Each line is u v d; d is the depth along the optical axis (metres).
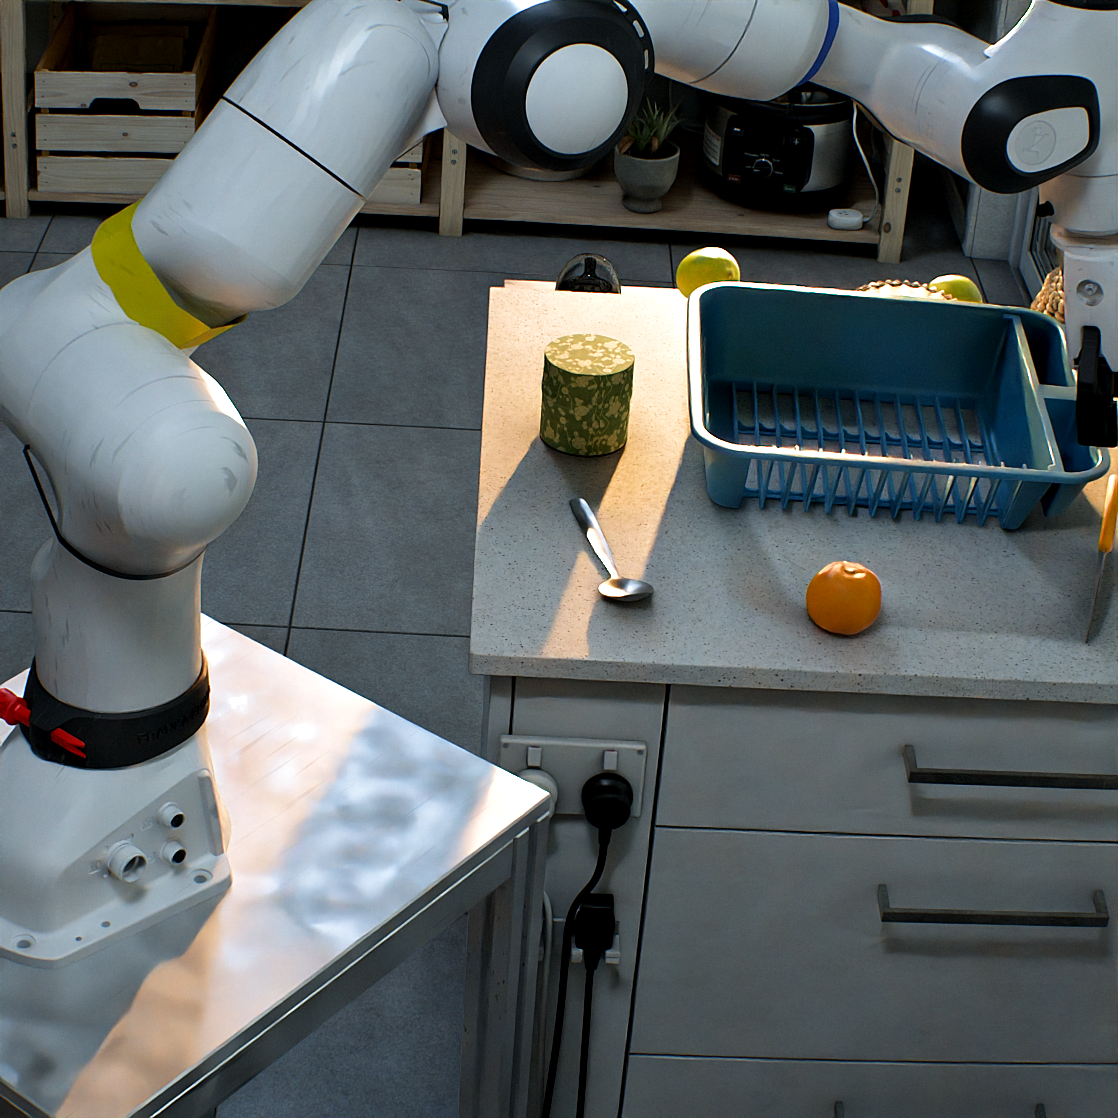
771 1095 2.093
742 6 1.470
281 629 3.379
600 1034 2.051
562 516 1.985
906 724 1.870
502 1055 1.783
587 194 4.605
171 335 1.438
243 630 3.371
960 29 1.711
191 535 1.366
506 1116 1.830
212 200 1.379
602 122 1.396
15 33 4.297
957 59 1.647
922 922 1.935
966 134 1.615
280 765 1.691
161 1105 1.413
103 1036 1.443
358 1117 2.581
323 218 1.401
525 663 1.814
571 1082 2.083
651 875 1.953
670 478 2.049
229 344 4.103
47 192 4.481
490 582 1.893
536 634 1.835
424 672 3.313
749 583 1.916
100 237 1.417
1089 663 1.848
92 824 1.498
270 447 3.811
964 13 4.746
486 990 1.771
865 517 2.015
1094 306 1.731
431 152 4.738
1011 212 4.561
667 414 2.145
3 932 1.504
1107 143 1.665
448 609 3.450
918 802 1.913
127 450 1.336
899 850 1.940
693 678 1.821
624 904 1.970
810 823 1.924
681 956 2.001
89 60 4.807
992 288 4.500
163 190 1.399
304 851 1.612
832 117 4.473
